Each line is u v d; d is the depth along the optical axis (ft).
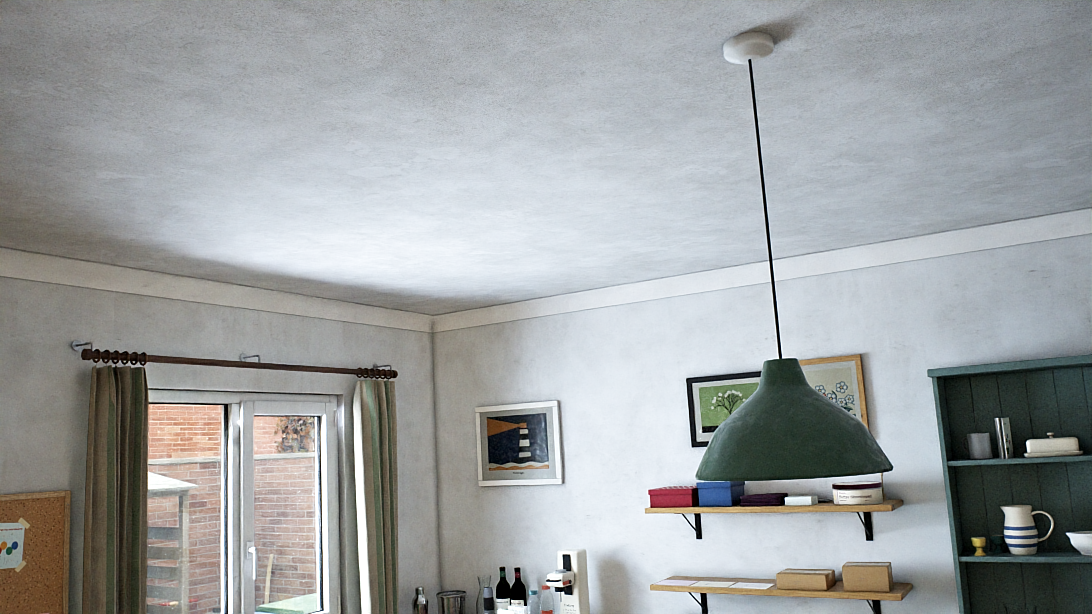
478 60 5.340
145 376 10.085
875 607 10.966
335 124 6.244
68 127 5.988
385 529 13.236
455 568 14.744
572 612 12.669
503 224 9.331
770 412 4.637
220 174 7.184
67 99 5.529
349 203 8.234
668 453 12.816
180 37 4.817
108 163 6.756
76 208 7.877
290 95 5.695
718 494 11.574
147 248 9.495
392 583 13.217
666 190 8.378
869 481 11.017
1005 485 10.217
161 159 6.743
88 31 4.677
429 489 14.964
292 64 5.244
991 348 10.576
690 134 6.856
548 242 10.276
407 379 14.862
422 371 15.237
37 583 9.115
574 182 7.964
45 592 9.174
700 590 11.460
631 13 4.848
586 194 8.371
